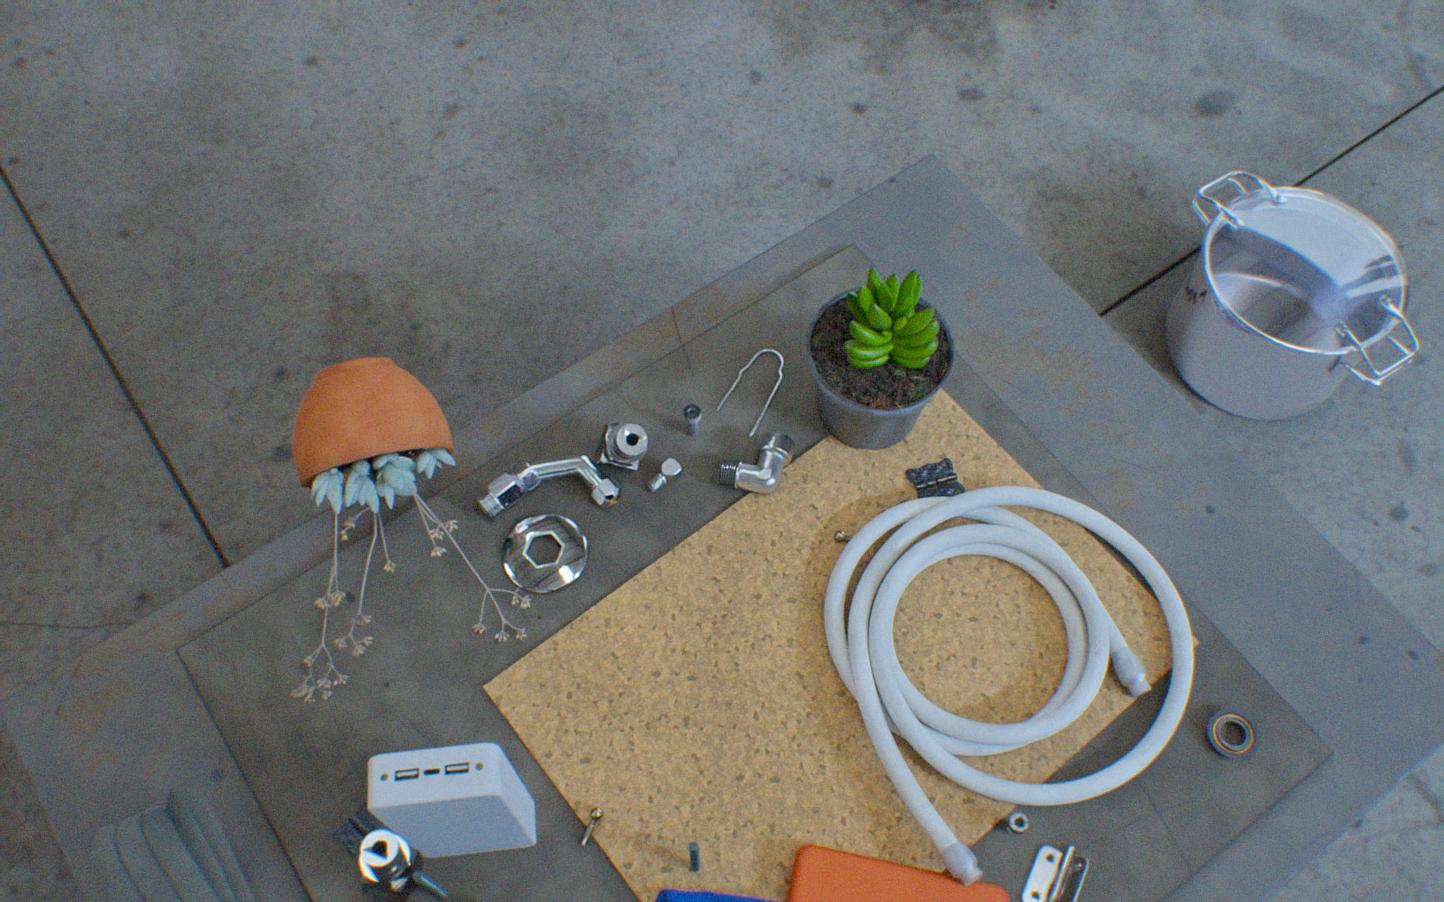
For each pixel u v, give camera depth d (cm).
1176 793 81.2
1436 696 85.1
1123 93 191.6
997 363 97.1
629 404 94.4
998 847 79.6
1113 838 79.9
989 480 91.2
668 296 173.9
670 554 88.4
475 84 191.9
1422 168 185.2
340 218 179.9
